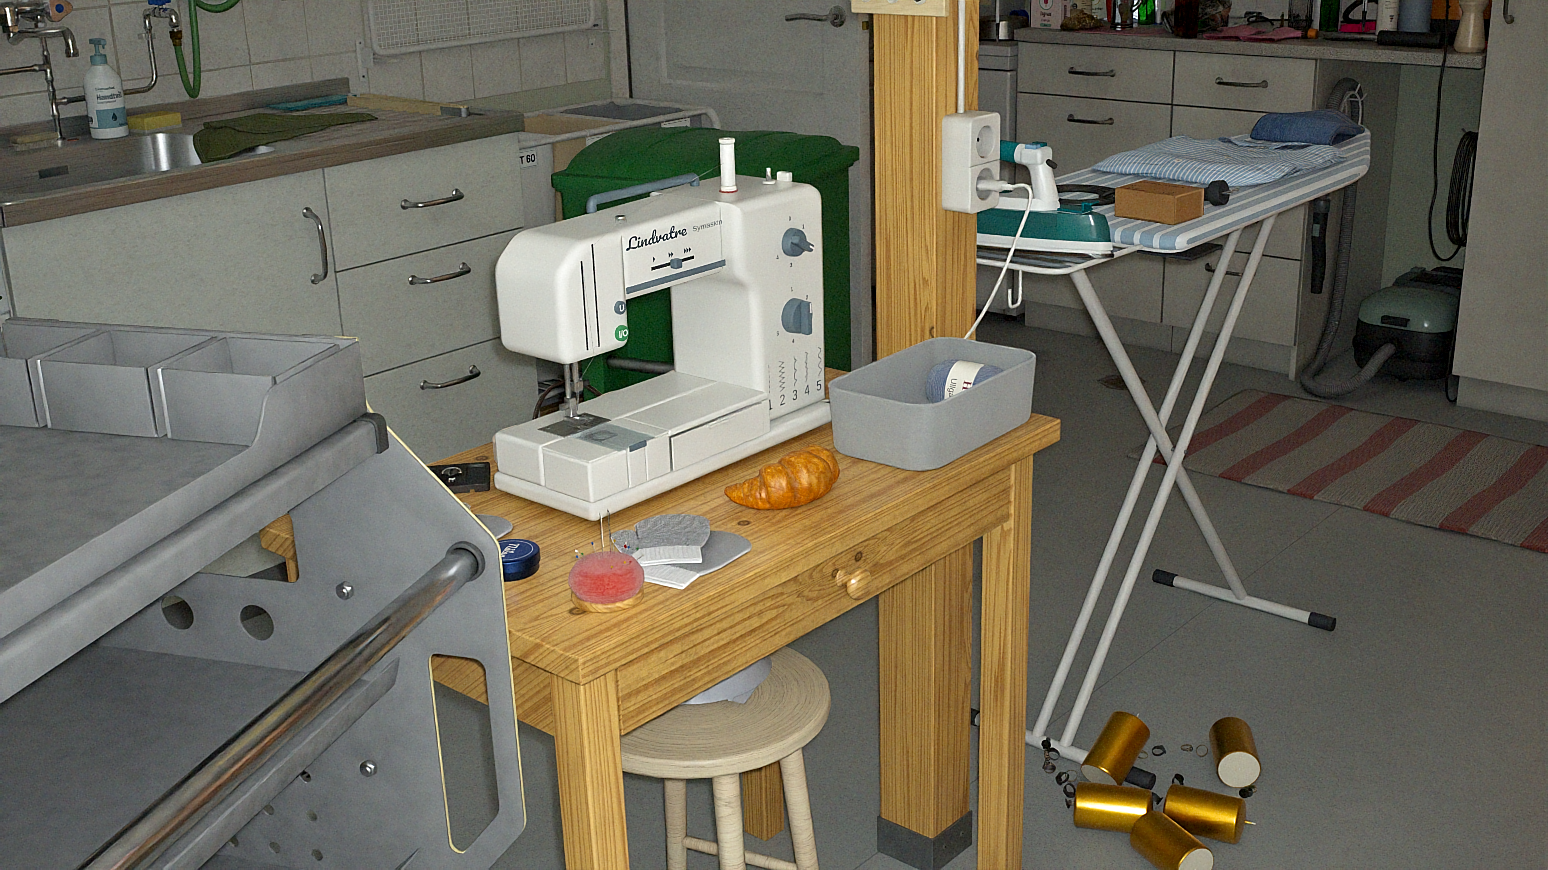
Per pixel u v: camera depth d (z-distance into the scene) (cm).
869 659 297.2
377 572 137.2
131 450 123.6
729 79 418.9
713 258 176.9
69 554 99.1
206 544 110.2
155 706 137.7
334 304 312.9
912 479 177.4
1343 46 408.2
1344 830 240.9
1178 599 317.0
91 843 118.2
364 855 148.3
